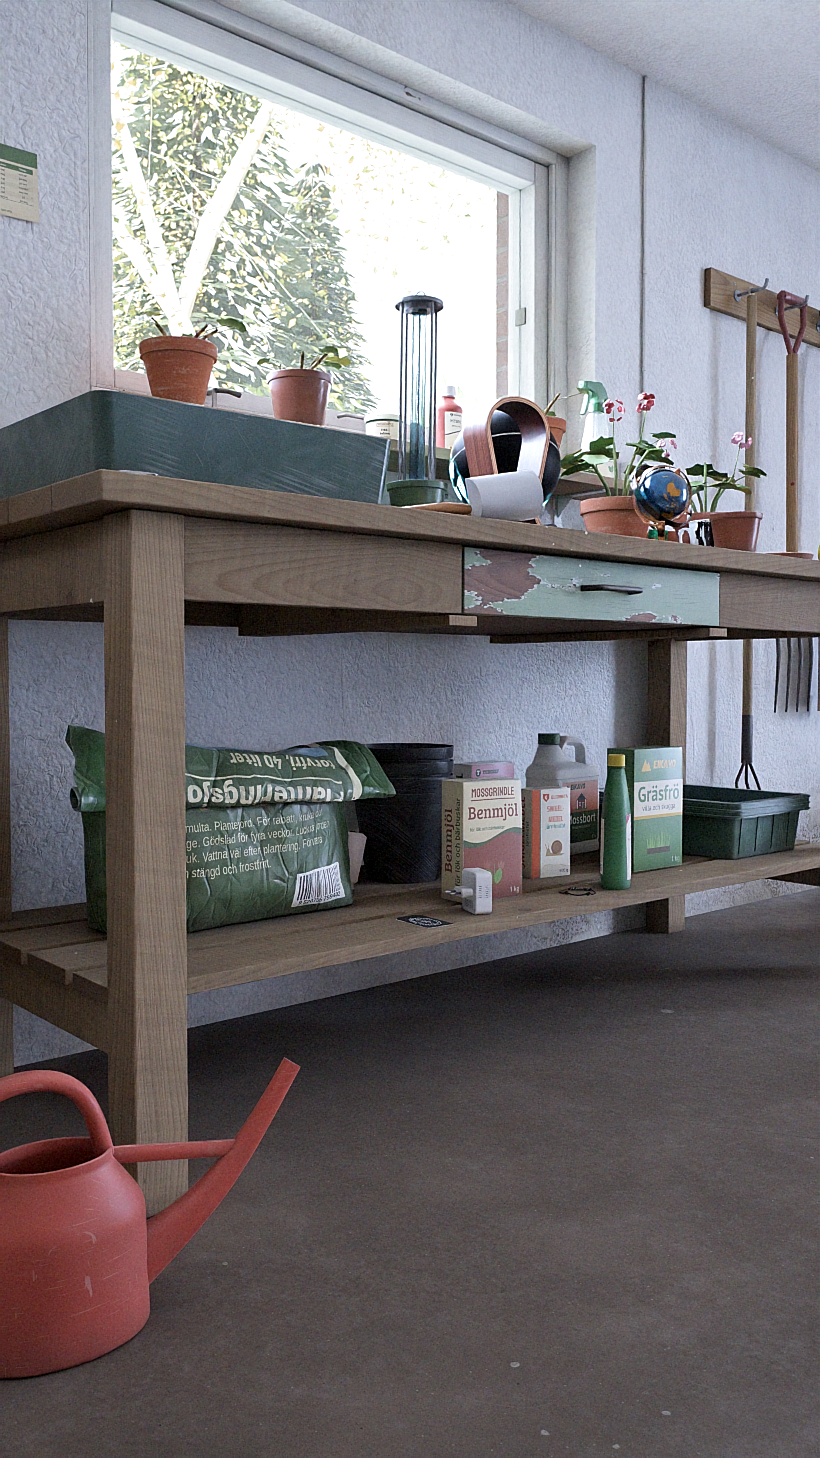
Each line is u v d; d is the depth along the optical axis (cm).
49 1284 104.7
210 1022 212.6
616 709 286.2
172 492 131.6
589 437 279.0
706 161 304.0
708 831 238.5
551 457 205.6
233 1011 215.7
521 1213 136.9
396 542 158.6
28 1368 104.2
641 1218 135.6
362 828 211.4
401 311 197.8
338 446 158.2
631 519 228.2
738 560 205.2
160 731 134.7
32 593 156.0
